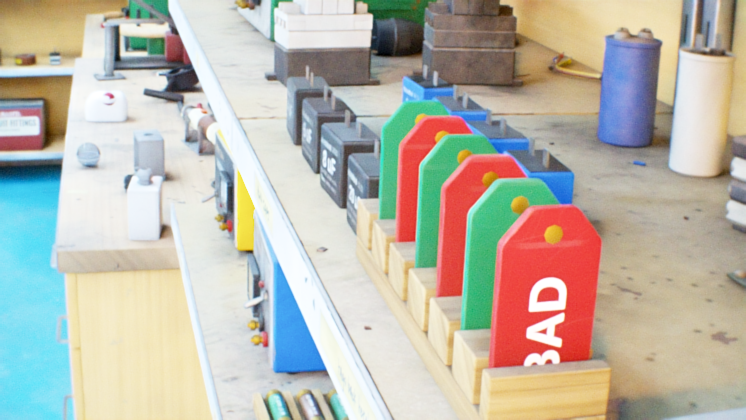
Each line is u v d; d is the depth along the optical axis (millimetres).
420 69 1022
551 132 836
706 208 667
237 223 1464
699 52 716
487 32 977
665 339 481
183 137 2552
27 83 5376
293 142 770
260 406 1051
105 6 5354
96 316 1877
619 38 790
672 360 460
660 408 419
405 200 496
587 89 998
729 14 874
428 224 466
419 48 1113
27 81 5373
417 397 423
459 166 431
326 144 658
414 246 493
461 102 738
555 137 821
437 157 458
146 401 1944
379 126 832
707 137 723
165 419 1962
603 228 624
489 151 463
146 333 1907
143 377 1929
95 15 4908
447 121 489
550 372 377
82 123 2653
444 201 431
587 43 1158
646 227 628
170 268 1872
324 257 564
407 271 477
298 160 735
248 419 1058
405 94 815
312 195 663
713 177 735
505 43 982
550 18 1251
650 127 802
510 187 399
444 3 994
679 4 963
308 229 604
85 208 2036
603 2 1114
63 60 5226
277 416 1018
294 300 1115
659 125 875
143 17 4034
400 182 493
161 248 1858
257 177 708
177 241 1550
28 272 4137
